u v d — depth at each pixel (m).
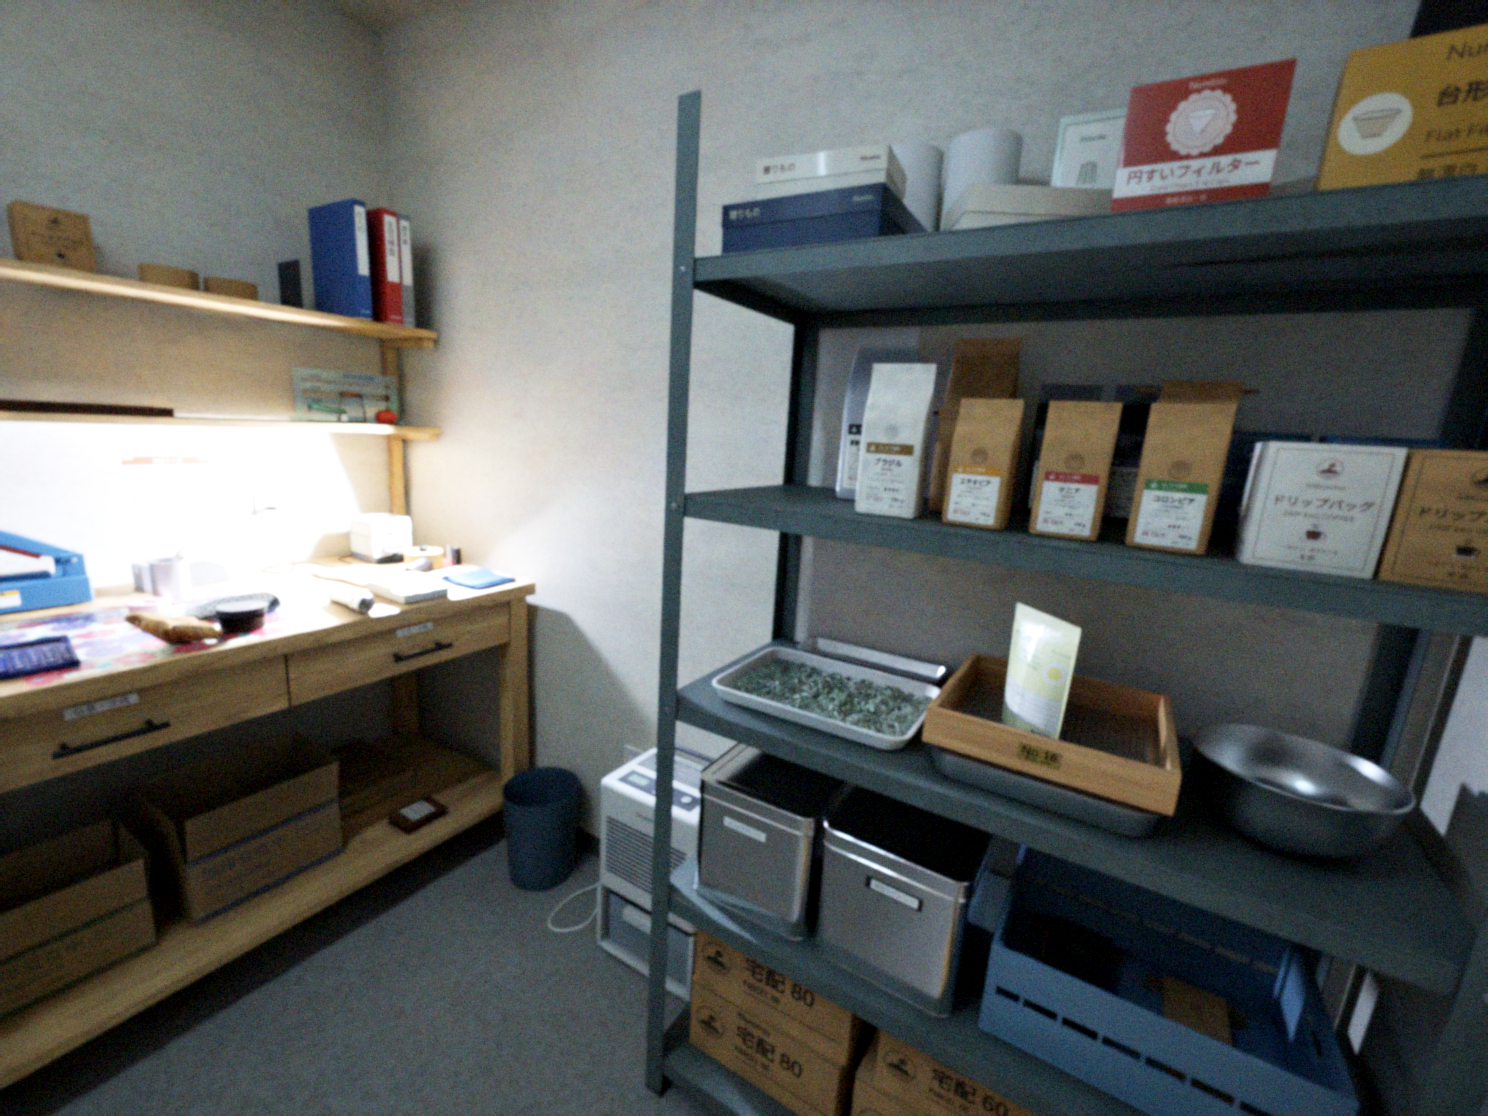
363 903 1.733
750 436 1.459
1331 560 0.659
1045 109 1.065
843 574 1.388
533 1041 1.379
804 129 1.286
